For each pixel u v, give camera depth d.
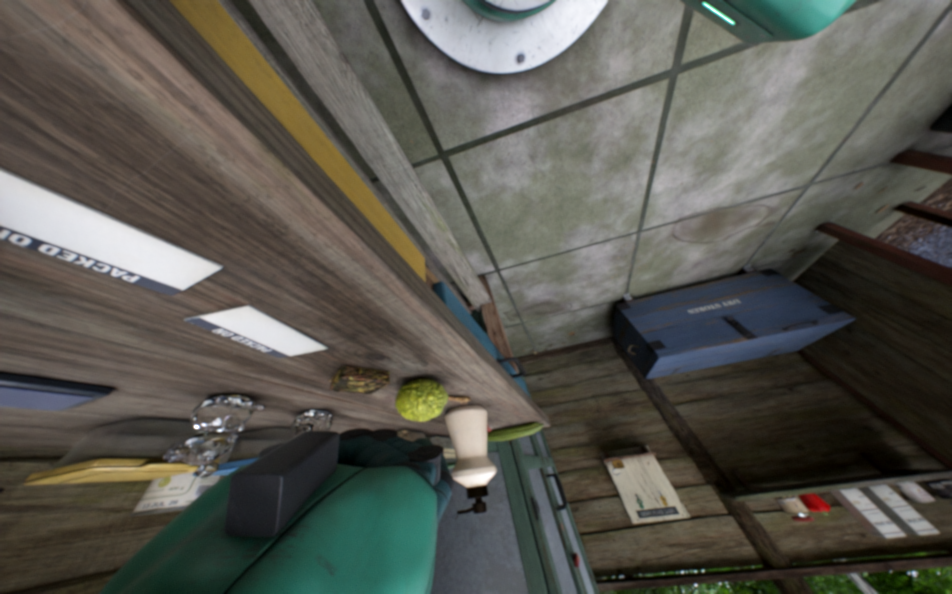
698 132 0.840
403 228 0.764
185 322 0.171
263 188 0.106
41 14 0.065
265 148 0.096
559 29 0.575
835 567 1.126
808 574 1.133
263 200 0.110
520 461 0.818
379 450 0.129
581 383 1.995
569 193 0.970
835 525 1.219
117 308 0.153
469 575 0.682
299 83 0.625
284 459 0.081
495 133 0.771
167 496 0.368
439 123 0.731
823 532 1.216
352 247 0.137
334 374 0.272
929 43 0.715
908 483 1.151
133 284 0.139
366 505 0.088
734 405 1.634
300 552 0.069
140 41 0.070
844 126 0.884
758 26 0.214
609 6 0.582
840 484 1.172
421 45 0.597
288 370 0.251
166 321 0.168
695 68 0.697
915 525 1.071
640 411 1.764
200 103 0.082
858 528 1.196
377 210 0.246
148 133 0.087
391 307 0.185
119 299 0.147
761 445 1.479
